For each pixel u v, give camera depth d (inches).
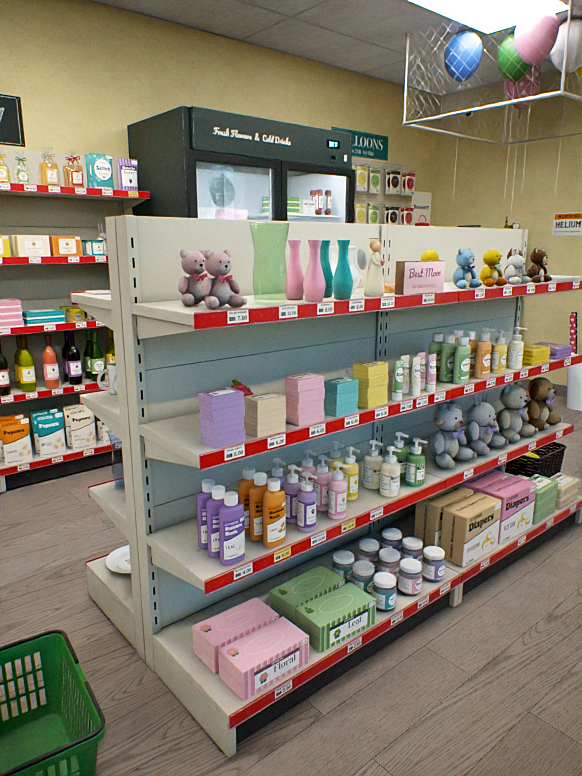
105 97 137.31
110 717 63.07
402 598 75.07
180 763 57.46
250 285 68.44
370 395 67.75
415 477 77.52
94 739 49.60
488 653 72.94
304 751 58.81
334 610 67.17
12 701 65.30
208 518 59.18
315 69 175.35
